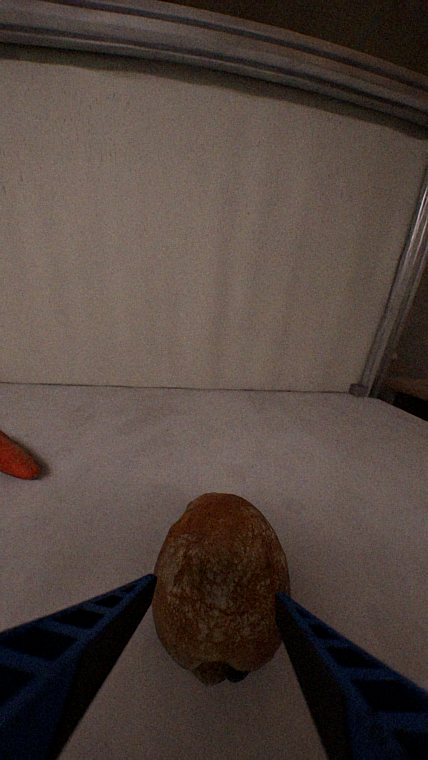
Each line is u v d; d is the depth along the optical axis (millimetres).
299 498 196
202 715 75
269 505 186
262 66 278
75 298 403
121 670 85
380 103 307
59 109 287
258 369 512
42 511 161
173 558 101
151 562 133
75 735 67
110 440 269
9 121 285
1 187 319
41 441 254
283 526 166
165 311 434
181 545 107
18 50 252
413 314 1063
